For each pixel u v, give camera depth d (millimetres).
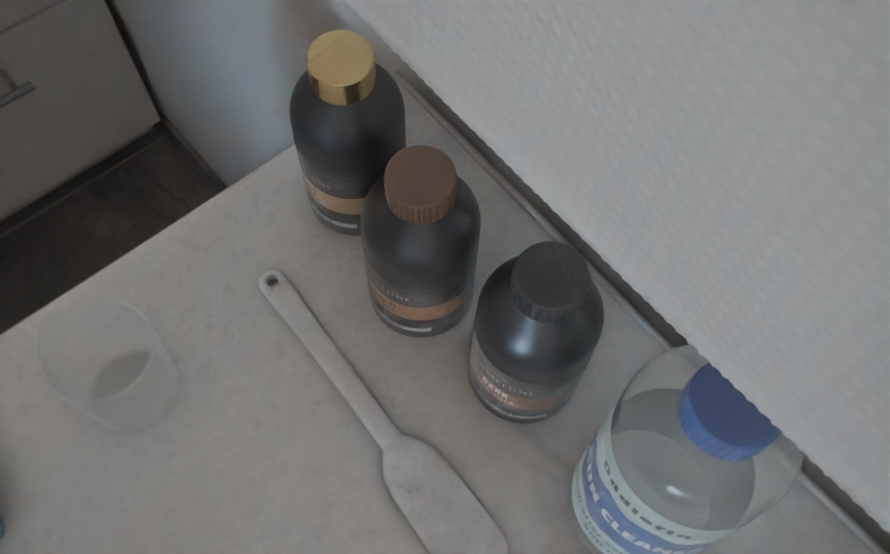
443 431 515
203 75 1136
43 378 526
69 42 1262
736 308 176
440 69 216
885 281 140
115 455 508
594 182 190
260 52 885
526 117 196
